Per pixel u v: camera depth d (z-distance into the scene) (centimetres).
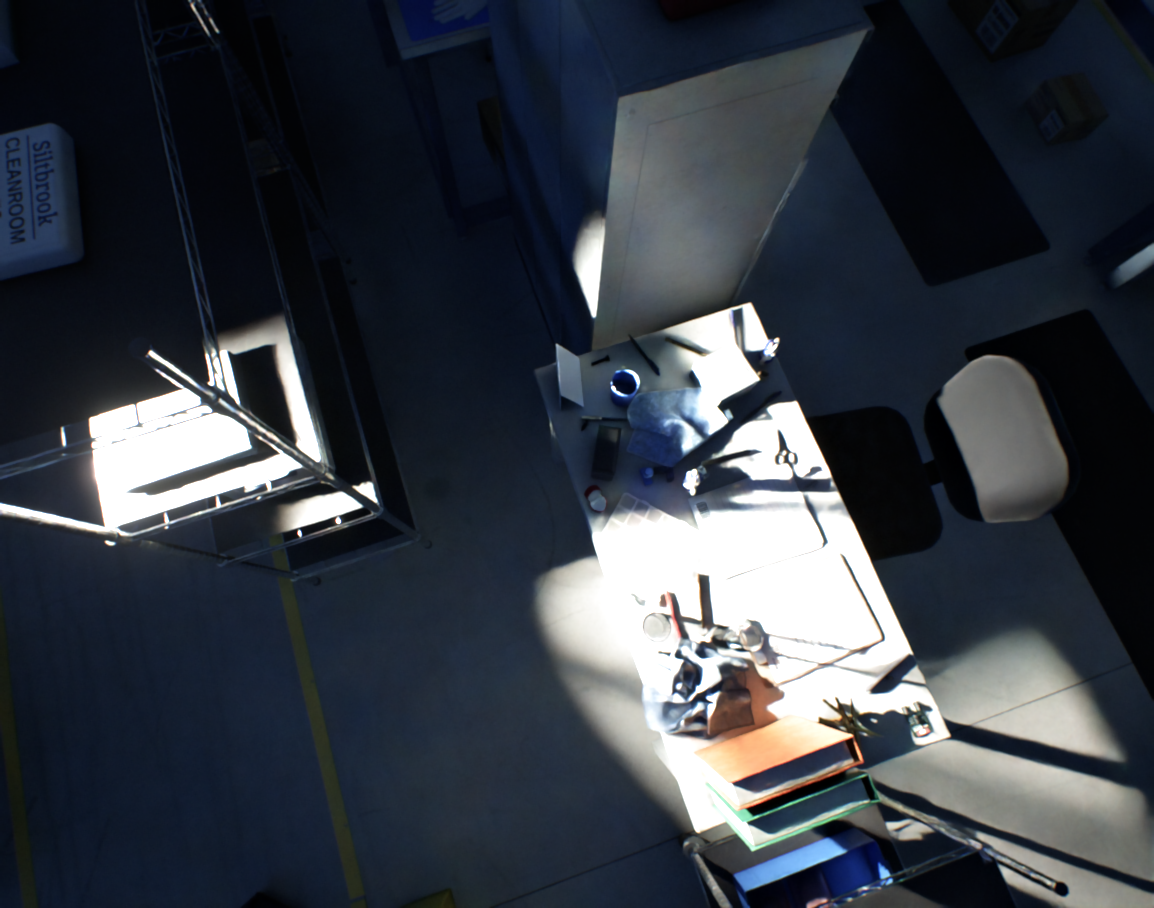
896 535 178.0
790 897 178.4
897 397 239.8
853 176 265.1
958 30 285.0
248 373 128.8
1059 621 218.6
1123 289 251.4
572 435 156.0
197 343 86.6
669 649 143.1
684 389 157.4
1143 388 240.6
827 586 146.2
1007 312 248.9
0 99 97.4
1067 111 257.8
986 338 246.0
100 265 89.8
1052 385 239.9
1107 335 246.3
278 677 214.2
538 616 219.3
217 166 141.6
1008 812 203.3
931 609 219.7
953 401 166.4
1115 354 243.6
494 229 258.7
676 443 153.8
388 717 211.0
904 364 243.2
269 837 201.8
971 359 243.2
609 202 113.9
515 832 202.1
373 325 247.7
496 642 217.1
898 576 222.6
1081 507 227.8
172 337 86.9
